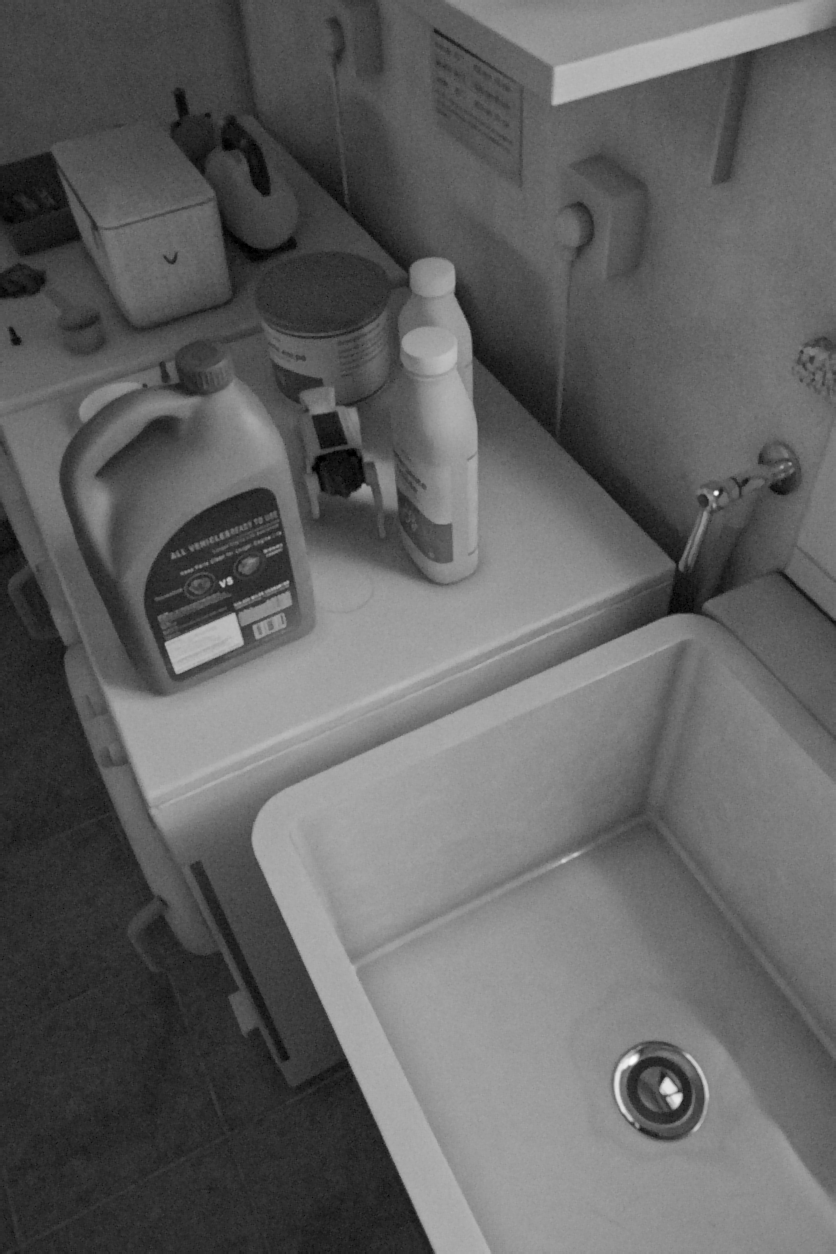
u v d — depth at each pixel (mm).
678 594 1169
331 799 832
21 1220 1410
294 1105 1491
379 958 1047
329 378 1141
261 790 926
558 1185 903
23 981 1633
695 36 618
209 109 1847
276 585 880
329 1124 1471
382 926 1022
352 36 1292
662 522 1140
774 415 899
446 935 1059
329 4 1313
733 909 1050
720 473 1005
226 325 1308
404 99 1317
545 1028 992
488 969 1033
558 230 977
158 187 1244
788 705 869
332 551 1032
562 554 1013
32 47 1652
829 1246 863
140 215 1201
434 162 1308
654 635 927
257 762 896
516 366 1320
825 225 763
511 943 1050
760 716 879
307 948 751
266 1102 1495
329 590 997
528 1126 936
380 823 890
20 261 1441
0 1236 1399
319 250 1418
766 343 872
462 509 918
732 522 930
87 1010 1597
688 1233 874
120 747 980
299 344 1110
